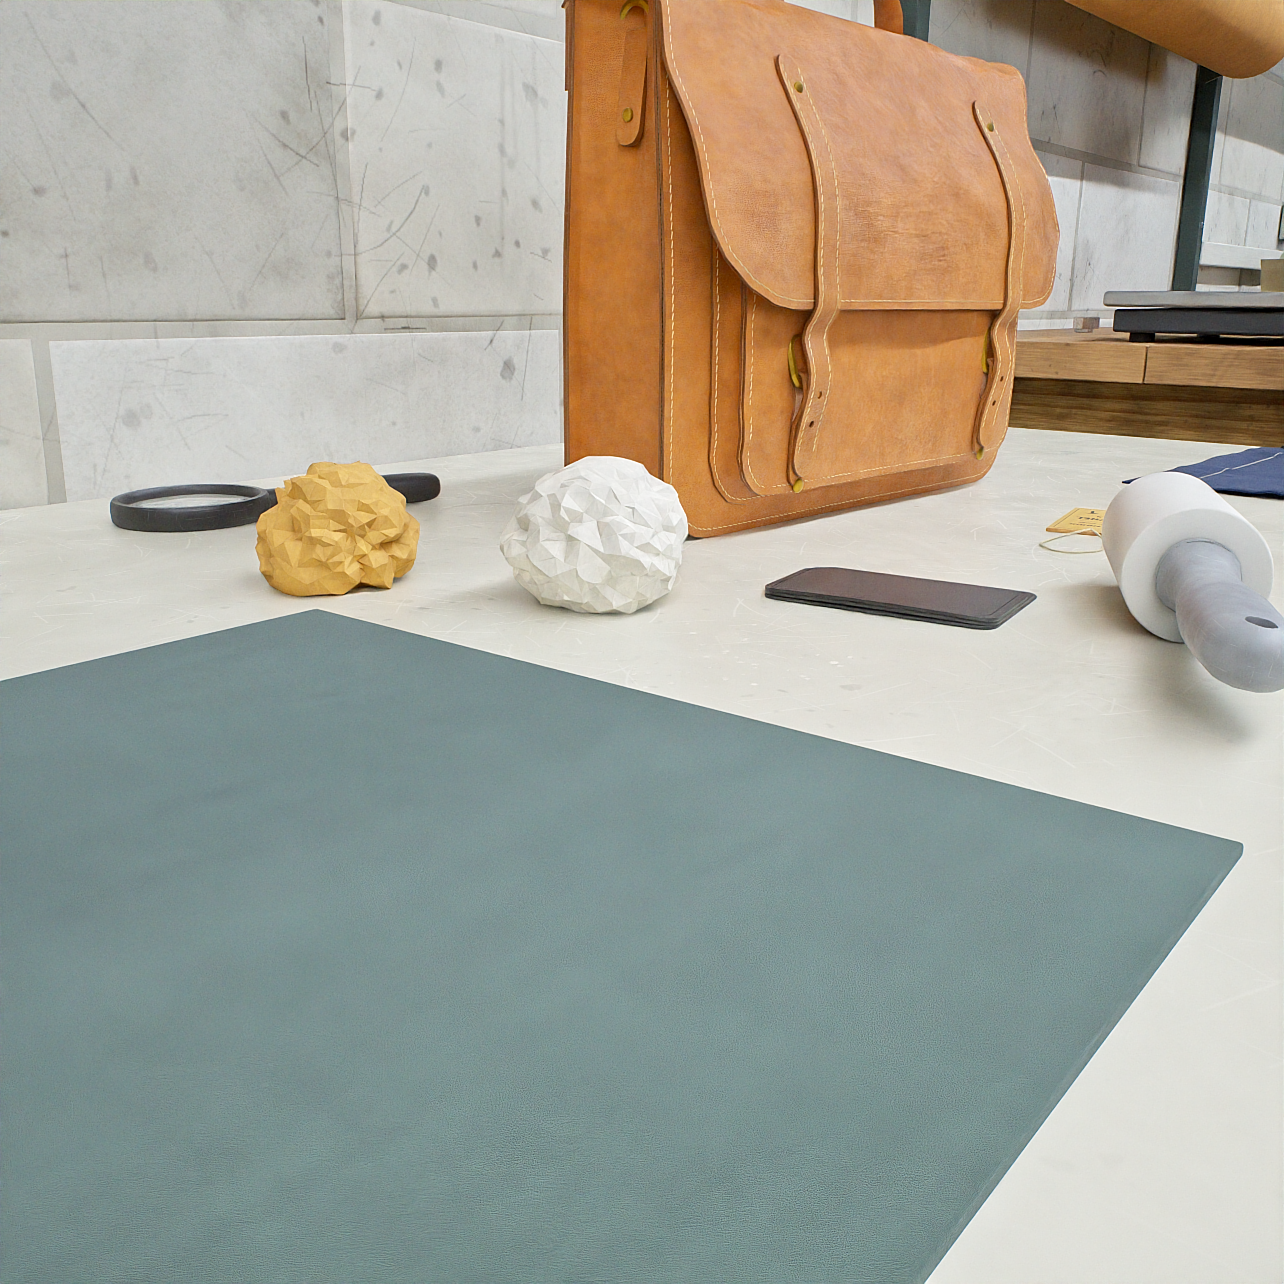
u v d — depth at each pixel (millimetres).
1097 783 329
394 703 375
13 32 682
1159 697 401
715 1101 192
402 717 363
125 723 356
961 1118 188
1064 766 341
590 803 303
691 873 267
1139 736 365
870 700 395
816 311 624
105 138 730
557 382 1061
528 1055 203
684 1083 196
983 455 807
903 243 671
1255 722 378
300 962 230
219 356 813
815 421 652
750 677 418
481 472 887
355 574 521
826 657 442
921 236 683
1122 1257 167
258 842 280
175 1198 170
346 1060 201
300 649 431
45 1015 213
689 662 434
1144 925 247
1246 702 397
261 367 839
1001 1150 181
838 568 569
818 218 612
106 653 438
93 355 749
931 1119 188
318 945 236
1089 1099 199
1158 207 2097
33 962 229
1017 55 1602
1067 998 221
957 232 709
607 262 632
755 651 448
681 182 592
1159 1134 191
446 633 468
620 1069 199
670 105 581
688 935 241
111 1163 177
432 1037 207
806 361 633
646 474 508
